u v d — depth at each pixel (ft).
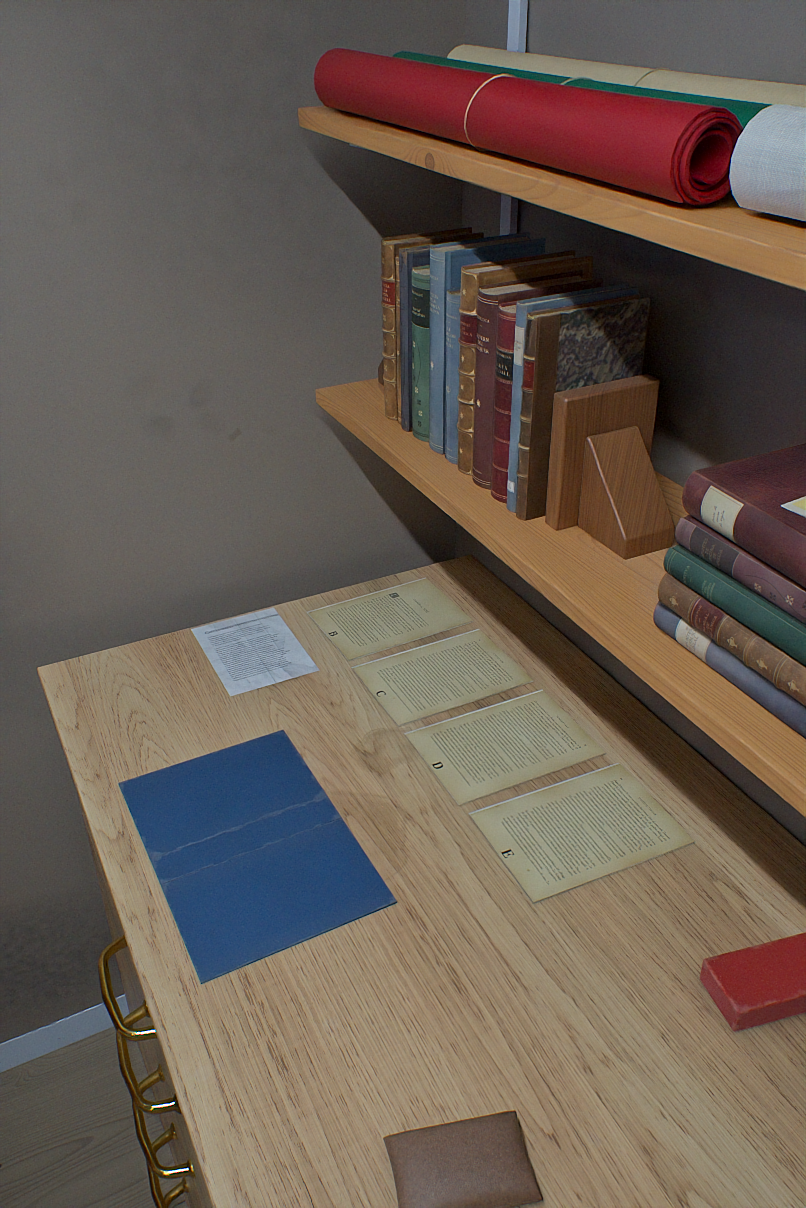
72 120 3.803
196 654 4.649
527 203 4.186
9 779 5.033
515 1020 3.034
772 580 2.437
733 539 2.527
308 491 5.007
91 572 4.698
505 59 3.591
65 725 4.229
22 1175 5.454
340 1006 3.081
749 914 3.357
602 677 4.461
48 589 4.644
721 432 3.491
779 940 3.153
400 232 4.580
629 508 3.212
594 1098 2.828
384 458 4.025
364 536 5.286
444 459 3.886
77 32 3.682
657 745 4.074
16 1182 5.424
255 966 3.206
